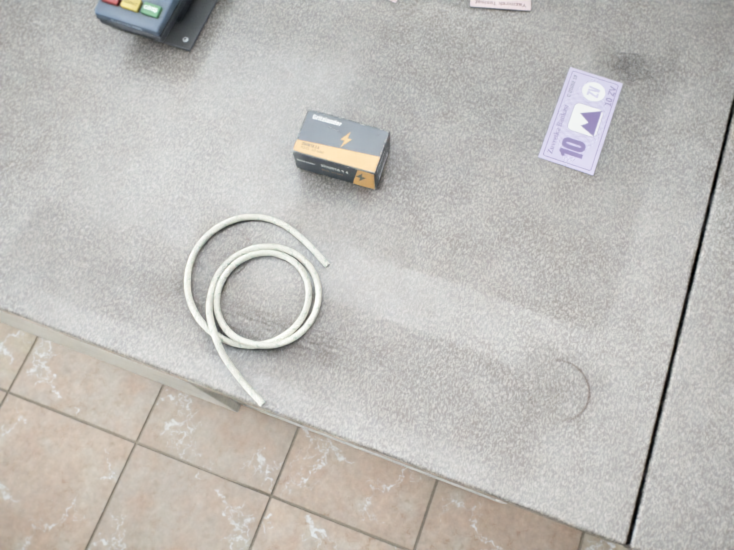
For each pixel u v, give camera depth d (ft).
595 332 2.359
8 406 5.303
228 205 2.523
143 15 2.560
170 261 2.456
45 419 5.268
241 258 2.431
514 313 2.383
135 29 2.602
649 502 2.183
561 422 2.264
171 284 2.429
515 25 2.761
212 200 2.530
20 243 2.484
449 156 2.578
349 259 2.452
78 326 2.384
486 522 5.003
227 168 2.571
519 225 2.487
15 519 5.042
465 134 2.607
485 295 2.405
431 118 2.630
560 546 4.947
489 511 5.027
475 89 2.669
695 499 2.185
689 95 2.651
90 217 2.513
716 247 2.453
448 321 2.376
